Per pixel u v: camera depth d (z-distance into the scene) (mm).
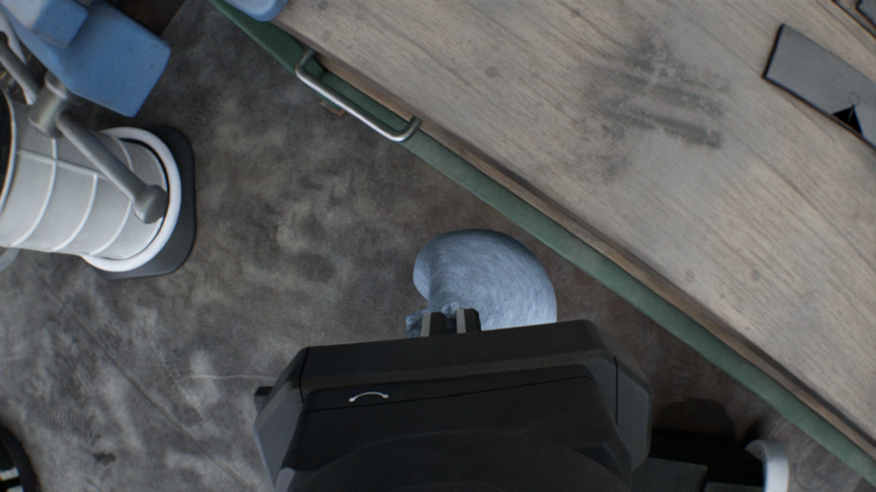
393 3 364
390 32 363
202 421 1265
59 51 264
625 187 335
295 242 1264
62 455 1320
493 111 349
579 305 1172
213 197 1302
